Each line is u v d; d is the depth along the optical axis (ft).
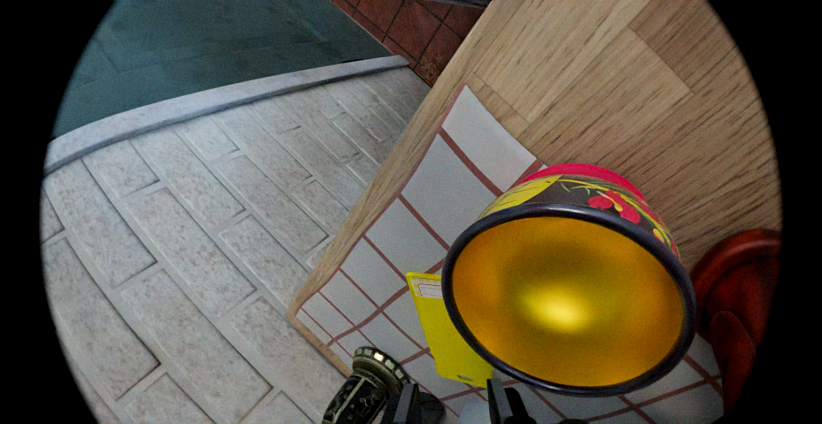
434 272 0.821
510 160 0.582
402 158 0.704
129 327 1.106
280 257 1.602
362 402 1.035
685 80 0.399
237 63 2.248
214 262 1.421
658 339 0.400
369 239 0.881
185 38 2.135
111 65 1.680
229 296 1.375
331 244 0.988
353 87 2.844
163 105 1.671
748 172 0.402
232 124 1.919
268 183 1.818
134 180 1.411
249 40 2.508
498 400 0.434
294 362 1.368
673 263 0.303
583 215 0.329
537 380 0.489
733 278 0.423
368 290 1.000
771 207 0.398
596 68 0.452
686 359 0.583
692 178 0.451
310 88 2.517
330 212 1.921
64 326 0.963
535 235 0.552
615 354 0.464
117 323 1.085
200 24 2.305
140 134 1.562
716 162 0.423
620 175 0.495
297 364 1.370
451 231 0.729
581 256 0.538
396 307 0.973
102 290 1.119
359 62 3.067
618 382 0.420
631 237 0.314
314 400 1.321
